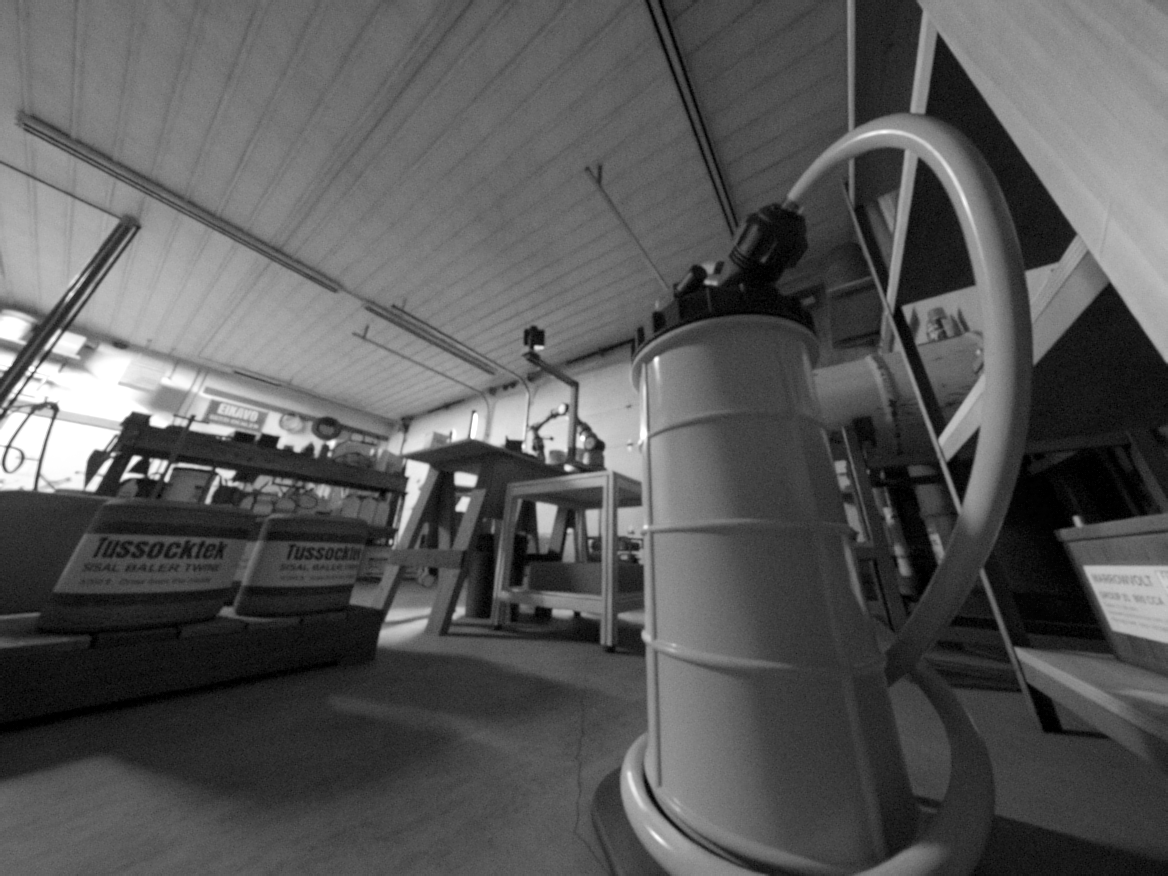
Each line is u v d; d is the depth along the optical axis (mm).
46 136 3001
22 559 807
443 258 4275
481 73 2627
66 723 564
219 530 776
